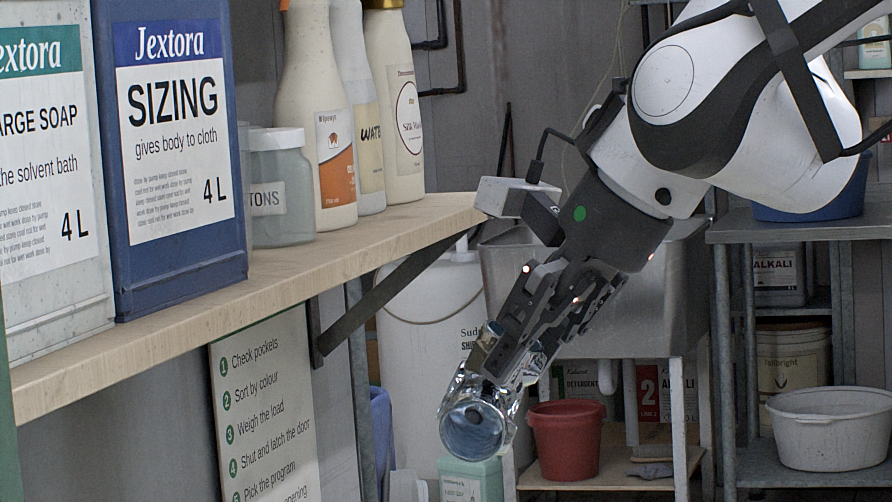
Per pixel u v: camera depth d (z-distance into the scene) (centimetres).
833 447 471.1
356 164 174.4
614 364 508.9
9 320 101.7
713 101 108.6
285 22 164.5
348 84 174.2
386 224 166.7
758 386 547.7
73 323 109.5
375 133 177.5
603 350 477.7
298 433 186.2
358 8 176.1
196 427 165.4
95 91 112.9
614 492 543.4
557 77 674.6
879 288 513.4
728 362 469.2
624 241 125.8
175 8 124.1
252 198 152.7
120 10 116.7
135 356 109.3
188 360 164.3
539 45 675.1
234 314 123.8
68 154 109.5
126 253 116.4
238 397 172.0
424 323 519.7
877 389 495.8
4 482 68.0
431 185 695.6
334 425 199.4
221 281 130.1
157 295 120.8
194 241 126.2
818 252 653.6
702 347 516.9
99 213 113.3
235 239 132.5
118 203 115.7
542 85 676.8
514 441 493.5
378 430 300.3
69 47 109.9
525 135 681.5
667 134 110.4
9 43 102.4
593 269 129.2
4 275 101.2
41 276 105.7
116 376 106.9
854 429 469.4
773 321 546.7
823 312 525.4
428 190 696.3
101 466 147.4
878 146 508.0
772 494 526.2
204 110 128.0
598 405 502.9
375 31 183.6
